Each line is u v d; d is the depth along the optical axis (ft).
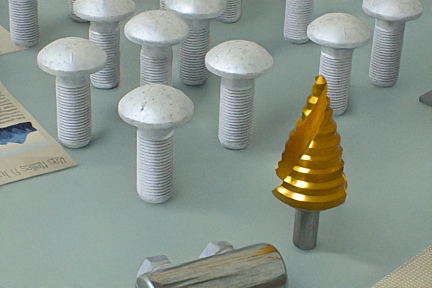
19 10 1.892
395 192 1.540
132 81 1.829
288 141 1.339
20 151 1.594
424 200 1.524
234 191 1.524
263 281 1.243
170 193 1.489
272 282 1.249
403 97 1.818
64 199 1.486
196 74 1.810
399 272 1.255
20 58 1.893
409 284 1.235
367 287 1.334
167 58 1.675
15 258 1.358
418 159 1.629
